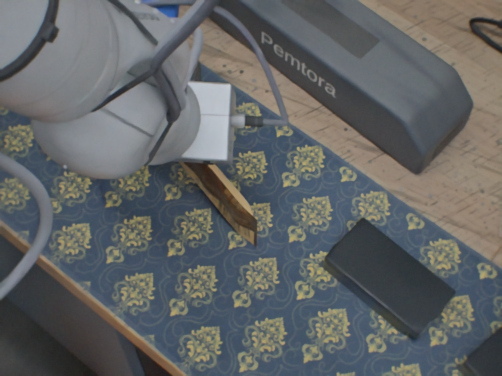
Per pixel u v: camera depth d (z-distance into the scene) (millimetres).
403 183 886
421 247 852
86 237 856
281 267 840
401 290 805
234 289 832
